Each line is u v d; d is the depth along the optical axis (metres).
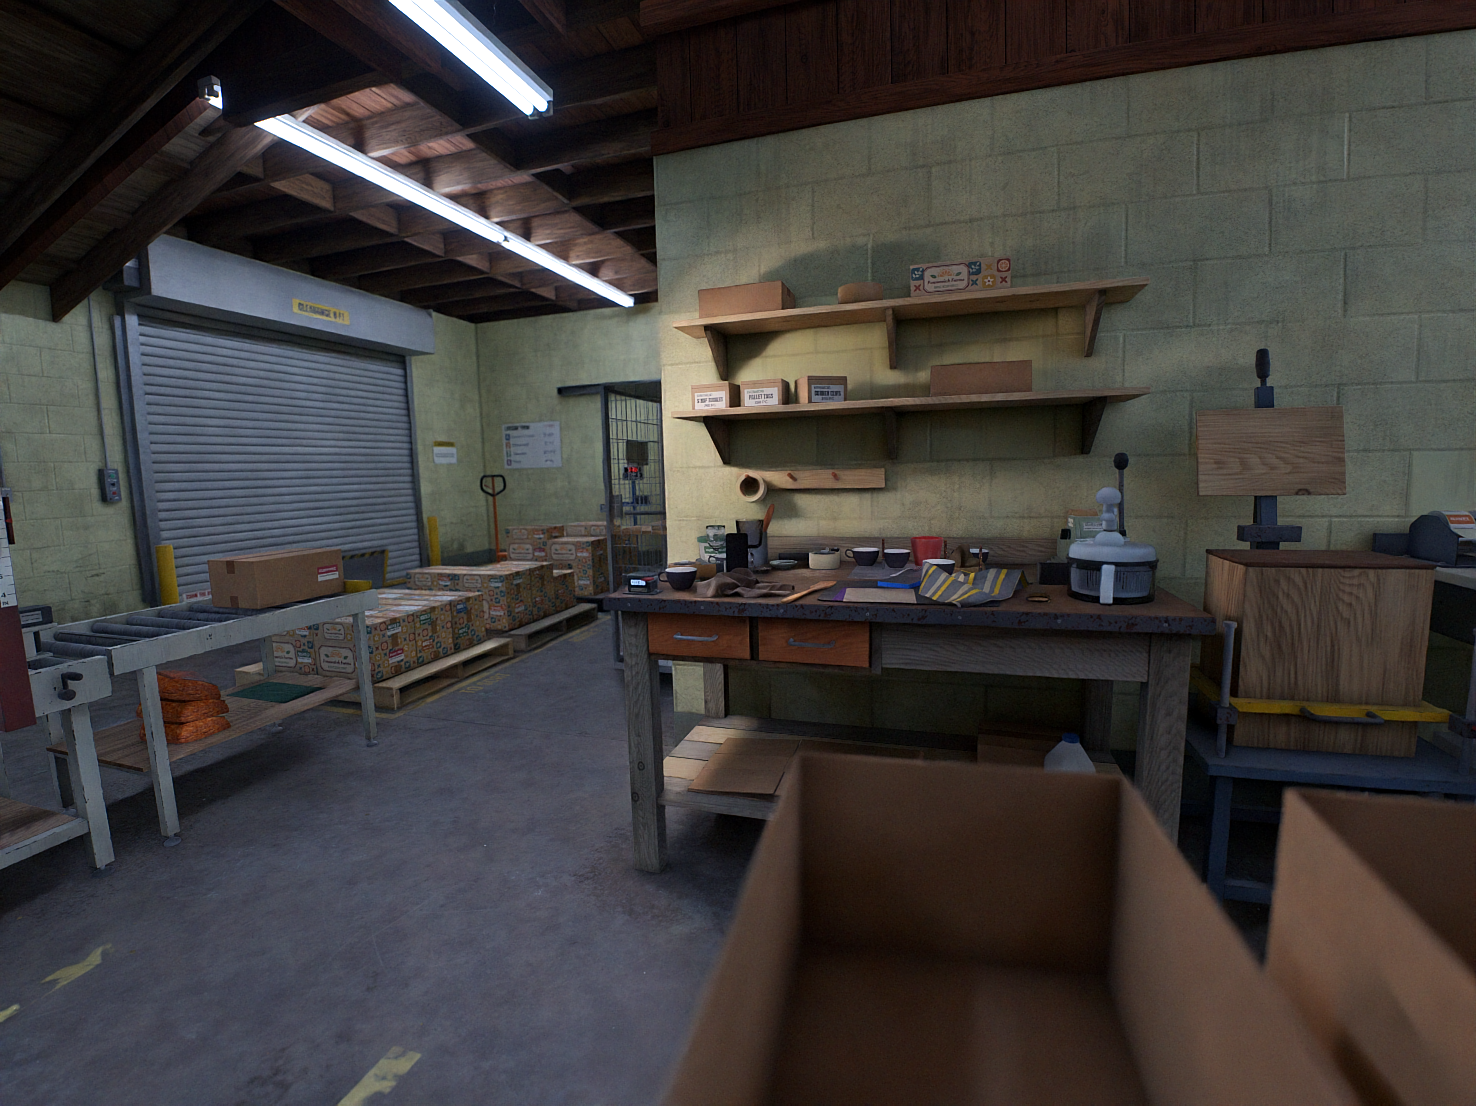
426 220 5.408
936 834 0.588
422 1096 1.235
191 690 2.288
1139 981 0.482
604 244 6.255
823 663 1.708
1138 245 2.041
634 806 1.949
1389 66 1.787
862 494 2.399
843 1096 0.464
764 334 2.438
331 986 1.518
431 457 8.088
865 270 2.303
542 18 2.425
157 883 1.916
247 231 5.247
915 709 2.432
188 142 3.740
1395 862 0.487
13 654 1.677
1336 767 1.489
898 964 0.592
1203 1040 0.371
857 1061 0.492
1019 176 2.120
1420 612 1.477
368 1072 1.287
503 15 2.660
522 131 4.326
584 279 6.683
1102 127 2.031
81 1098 1.208
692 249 2.484
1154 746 1.501
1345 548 1.965
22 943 1.642
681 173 2.462
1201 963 0.384
